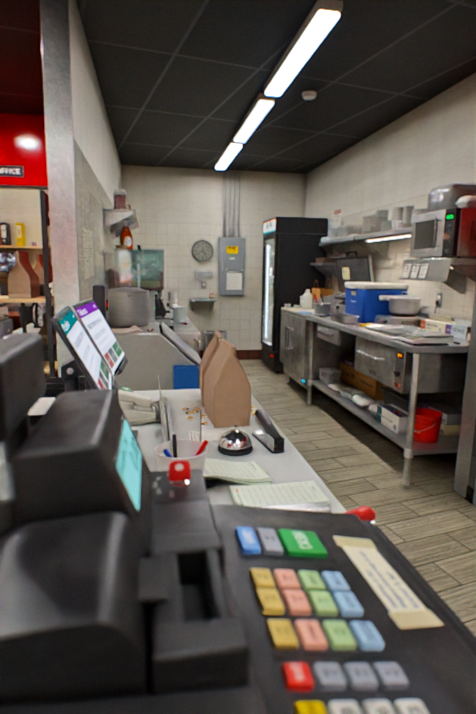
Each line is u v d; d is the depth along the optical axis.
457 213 2.905
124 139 5.203
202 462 0.833
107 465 0.344
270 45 2.978
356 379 4.499
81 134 2.655
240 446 1.101
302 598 0.388
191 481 0.498
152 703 0.238
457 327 3.241
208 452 1.128
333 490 3.002
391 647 0.357
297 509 0.600
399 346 2.958
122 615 0.247
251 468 1.021
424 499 2.892
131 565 0.295
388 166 4.580
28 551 0.298
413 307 3.704
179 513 0.434
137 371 2.727
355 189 5.329
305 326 4.783
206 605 0.320
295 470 1.033
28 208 6.429
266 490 0.915
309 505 0.611
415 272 3.294
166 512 0.435
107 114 4.368
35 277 2.618
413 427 2.940
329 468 3.337
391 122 4.490
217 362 1.345
